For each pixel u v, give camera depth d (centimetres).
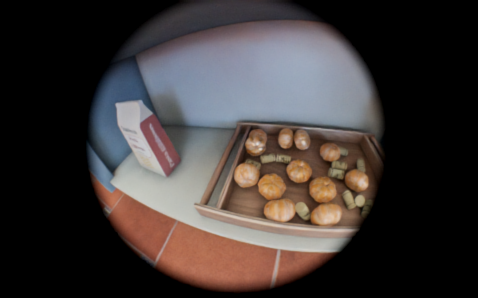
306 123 43.7
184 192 33.2
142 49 36.1
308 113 41.4
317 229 18.4
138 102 25.7
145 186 35.4
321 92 36.0
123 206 41.6
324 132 39.9
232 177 30.6
